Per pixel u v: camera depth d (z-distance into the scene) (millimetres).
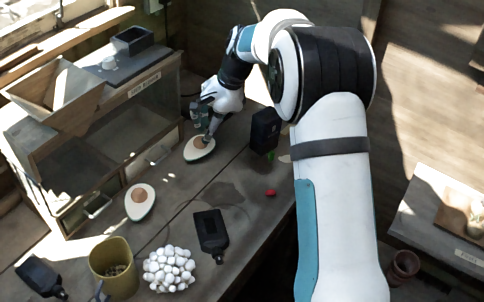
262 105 1209
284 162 1028
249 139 1091
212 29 1253
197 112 821
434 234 849
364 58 366
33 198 766
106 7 986
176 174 976
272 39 468
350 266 349
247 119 1154
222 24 1218
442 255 806
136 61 828
